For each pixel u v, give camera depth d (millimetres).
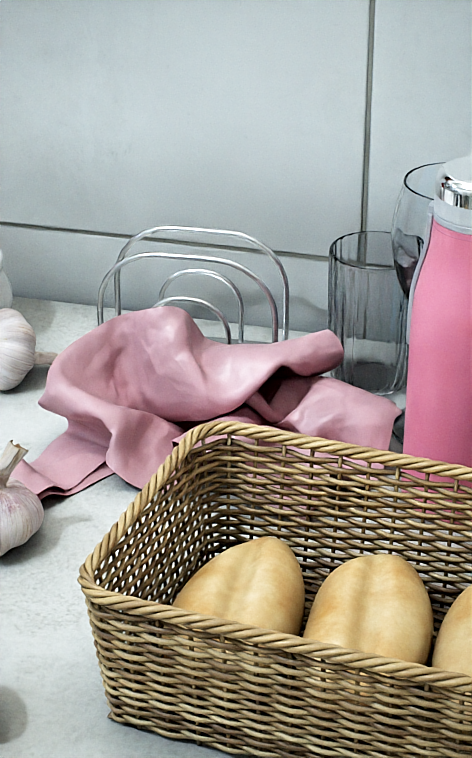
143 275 1201
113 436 978
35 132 1165
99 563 764
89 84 1135
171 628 733
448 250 872
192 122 1129
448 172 864
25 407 1075
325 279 1162
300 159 1121
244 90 1106
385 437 995
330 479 865
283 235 1154
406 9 1046
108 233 1193
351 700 748
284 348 1003
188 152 1141
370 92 1084
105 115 1144
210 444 877
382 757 729
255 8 1075
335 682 750
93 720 794
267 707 739
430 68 1062
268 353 1000
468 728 697
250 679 730
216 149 1134
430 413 915
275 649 716
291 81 1094
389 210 1121
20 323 1081
